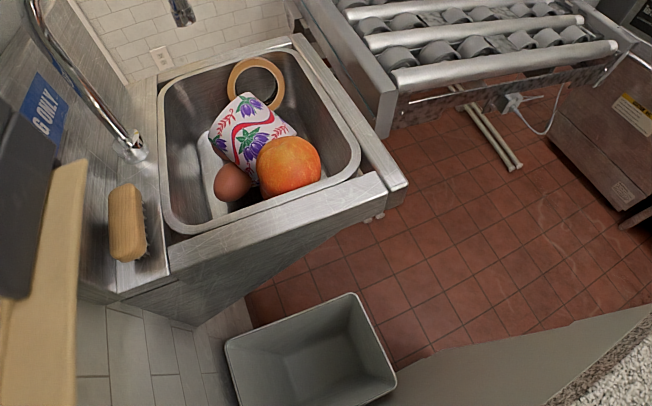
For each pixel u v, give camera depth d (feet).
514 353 1.289
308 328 2.385
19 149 0.380
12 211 0.338
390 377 1.748
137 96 1.446
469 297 3.546
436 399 1.245
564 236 3.958
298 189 1.100
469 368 1.501
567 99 4.136
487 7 2.754
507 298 3.511
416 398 1.447
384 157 1.176
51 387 0.277
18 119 0.392
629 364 0.624
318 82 1.444
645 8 2.736
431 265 3.799
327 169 1.656
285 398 2.519
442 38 2.438
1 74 0.671
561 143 4.532
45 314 0.323
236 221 1.030
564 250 3.837
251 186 1.619
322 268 3.807
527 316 3.369
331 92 1.396
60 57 0.762
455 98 2.360
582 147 4.175
